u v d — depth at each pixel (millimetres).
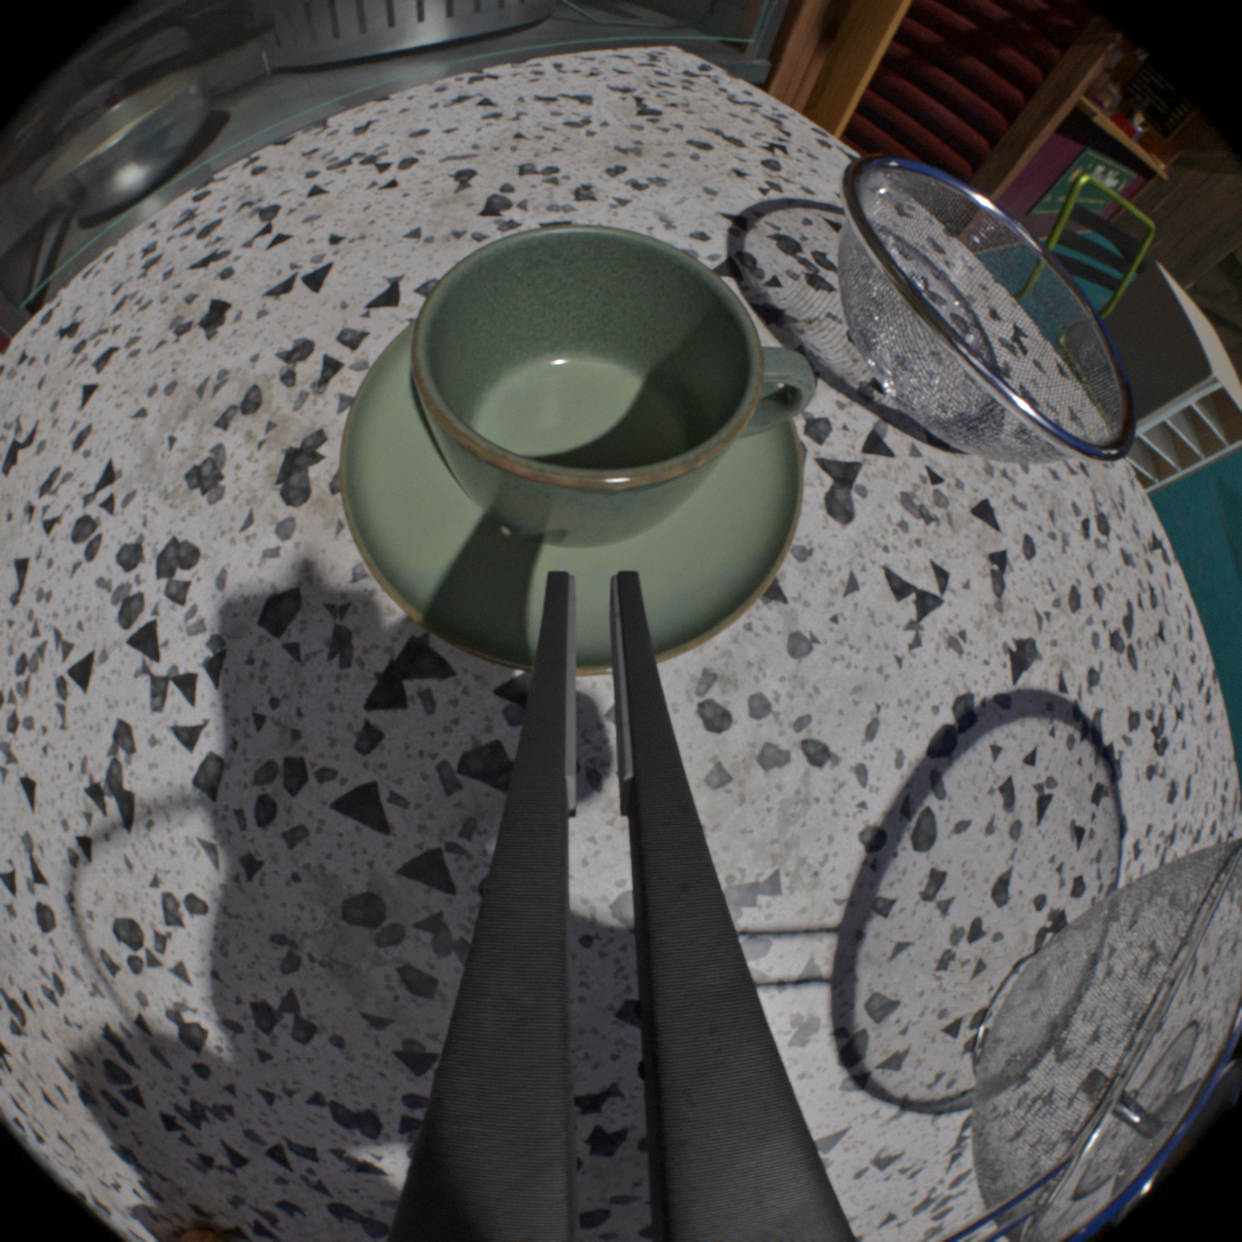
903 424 197
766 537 162
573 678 76
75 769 127
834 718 167
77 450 149
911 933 155
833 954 151
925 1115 138
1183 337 675
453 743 151
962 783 169
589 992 140
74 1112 78
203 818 134
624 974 143
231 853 133
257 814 138
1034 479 205
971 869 163
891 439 194
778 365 127
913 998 150
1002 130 767
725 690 164
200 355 164
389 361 156
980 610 184
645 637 81
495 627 148
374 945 135
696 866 55
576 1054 135
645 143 221
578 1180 122
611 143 217
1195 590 1368
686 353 147
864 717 168
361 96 294
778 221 217
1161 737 192
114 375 157
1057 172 1009
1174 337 708
